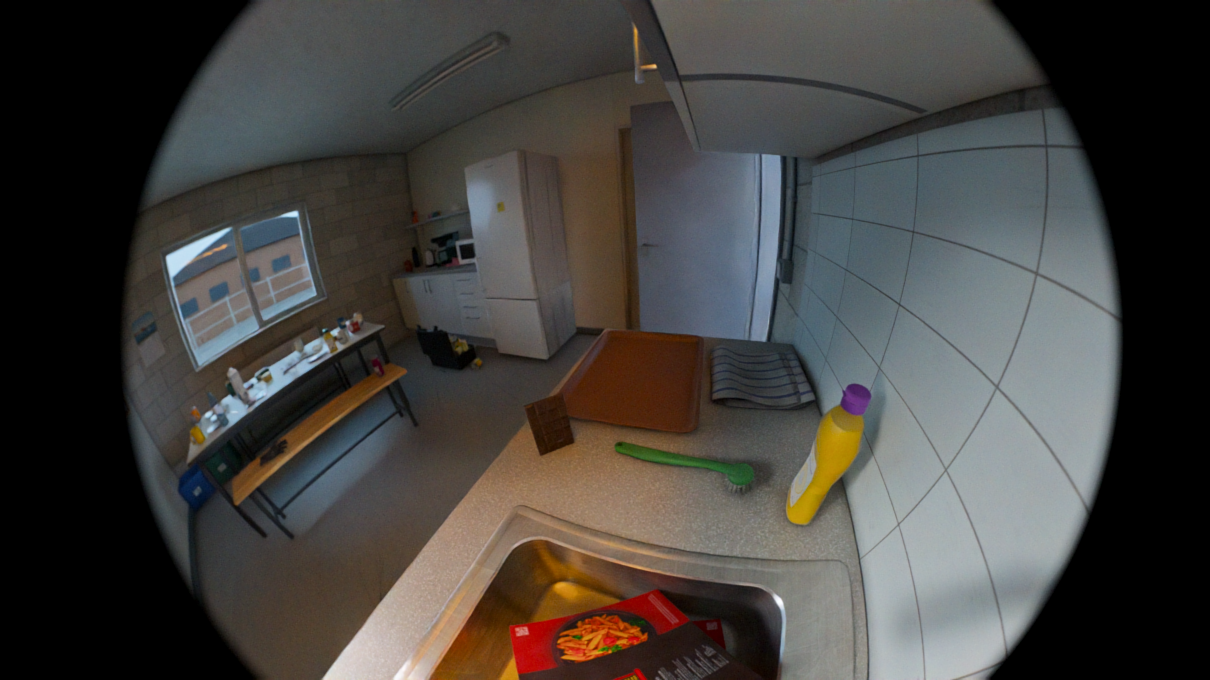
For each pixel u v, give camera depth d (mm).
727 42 145
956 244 152
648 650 193
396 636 159
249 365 1229
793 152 525
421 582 243
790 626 185
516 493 407
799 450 439
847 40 94
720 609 301
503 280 2325
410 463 1455
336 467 1294
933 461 166
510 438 1720
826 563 243
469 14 762
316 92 729
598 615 259
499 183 1934
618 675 158
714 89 249
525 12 877
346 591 606
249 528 552
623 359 778
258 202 1119
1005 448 77
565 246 2678
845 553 248
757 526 326
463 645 191
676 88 257
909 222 231
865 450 312
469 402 2070
